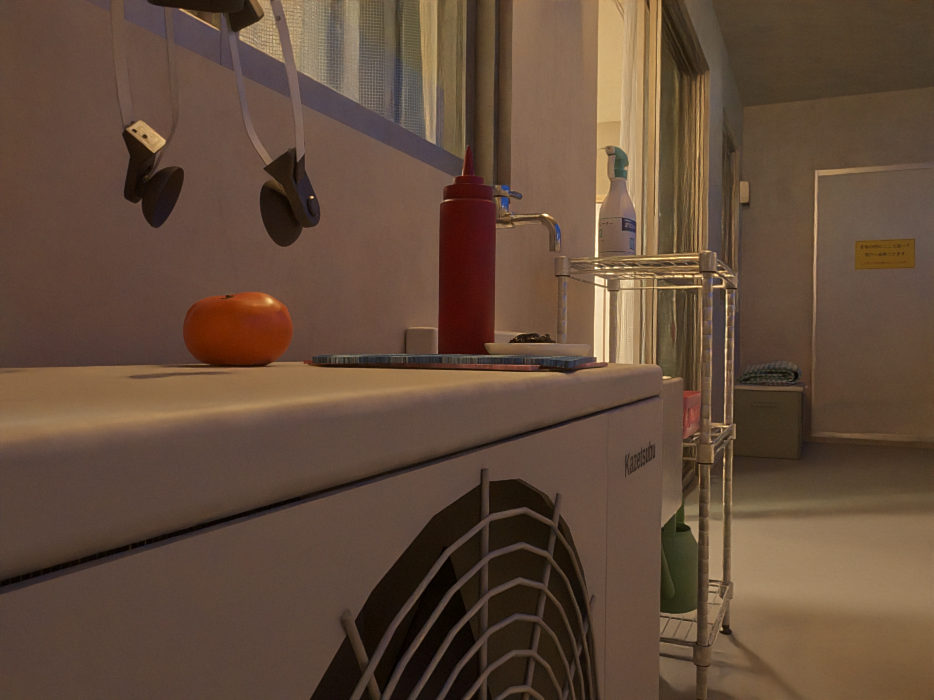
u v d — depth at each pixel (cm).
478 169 141.1
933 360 524.2
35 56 55.3
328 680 33.1
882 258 536.1
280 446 21.3
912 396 529.2
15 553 14.3
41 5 55.7
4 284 53.5
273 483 21.0
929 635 179.5
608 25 430.4
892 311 533.9
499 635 58.4
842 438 547.2
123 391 24.1
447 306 75.1
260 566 20.6
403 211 104.9
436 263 114.2
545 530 56.9
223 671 19.4
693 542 161.9
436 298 114.4
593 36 191.4
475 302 74.5
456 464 31.8
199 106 70.1
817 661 163.7
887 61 479.1
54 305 57.0
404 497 27.8
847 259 544.9
